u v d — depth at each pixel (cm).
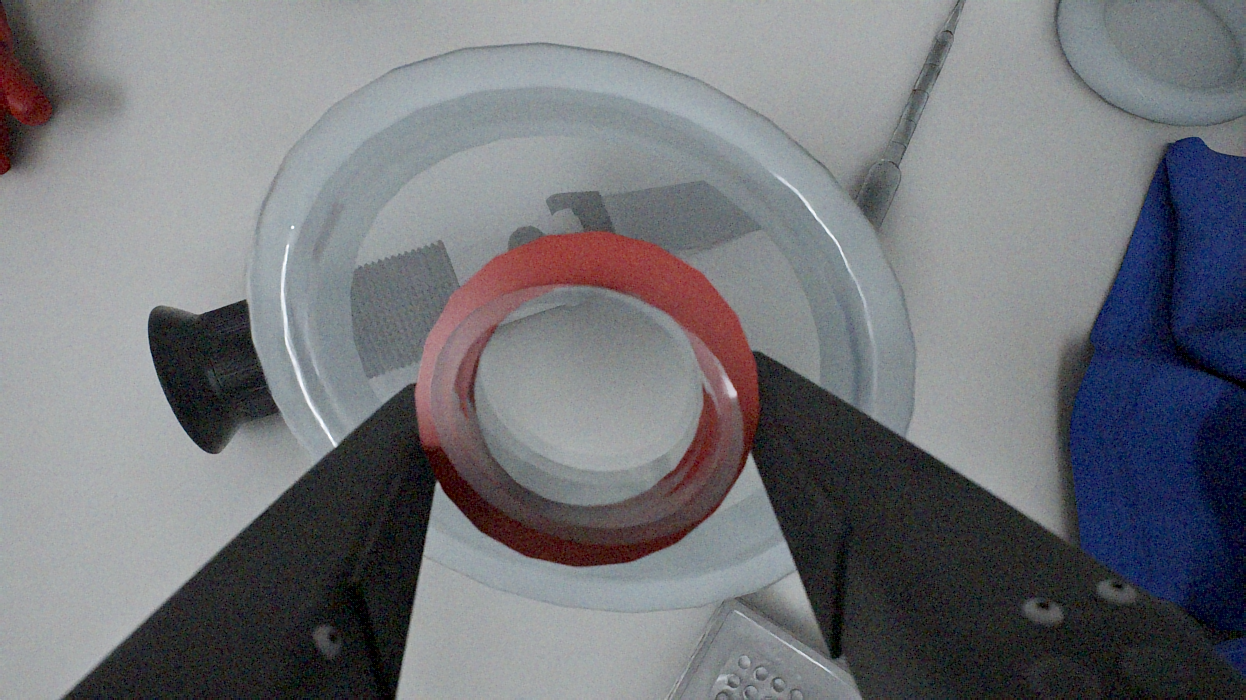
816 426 8.6
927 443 26.0
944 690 5.1
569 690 22.6
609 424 25.0
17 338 23.7
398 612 7.6
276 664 5.4
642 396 25.4
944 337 27.2
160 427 23.5
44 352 23.7
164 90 26.7
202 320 20.9
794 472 8.1
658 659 23.2
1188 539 25.4
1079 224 29.3
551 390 25.2
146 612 22.0
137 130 26.1
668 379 25.7
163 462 23.2
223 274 25.0
